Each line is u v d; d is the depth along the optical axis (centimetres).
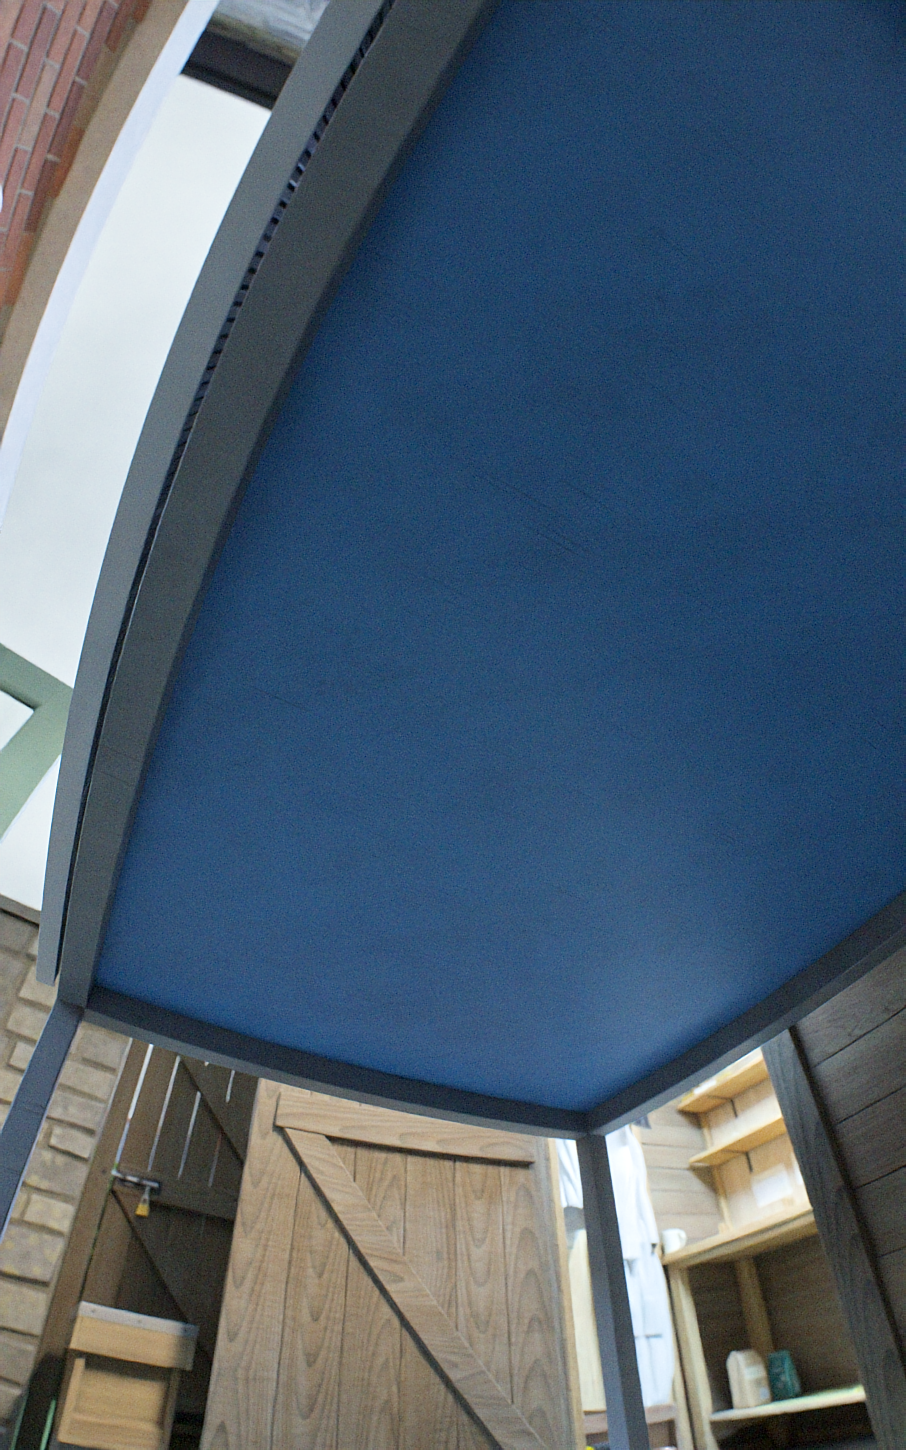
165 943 80.1
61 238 141.9
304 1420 85.5
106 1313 101.3
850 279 36.4
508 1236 130.7
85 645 50.7
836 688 57.6
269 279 33.9
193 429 39.3
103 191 140.8
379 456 45.3
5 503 188.4
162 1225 170.7
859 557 49.6
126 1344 98.5
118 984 86.9
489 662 55.9
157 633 48.5
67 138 123.1
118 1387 93.3
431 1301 111.4
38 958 79.0
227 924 77.3
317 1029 92.9
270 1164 124.9
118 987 87.5
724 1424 167.5
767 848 70.6
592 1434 113.9
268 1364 91.8
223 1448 76.8
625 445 44.8
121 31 110.8
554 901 74.9
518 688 57.5
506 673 56.5
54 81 104.6
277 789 64.1
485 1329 111.1
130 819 63.0
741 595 52.0
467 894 73.8
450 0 24.3
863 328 38.5
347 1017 90.6
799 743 61.6
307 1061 96.7
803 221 34.3
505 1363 106.0
